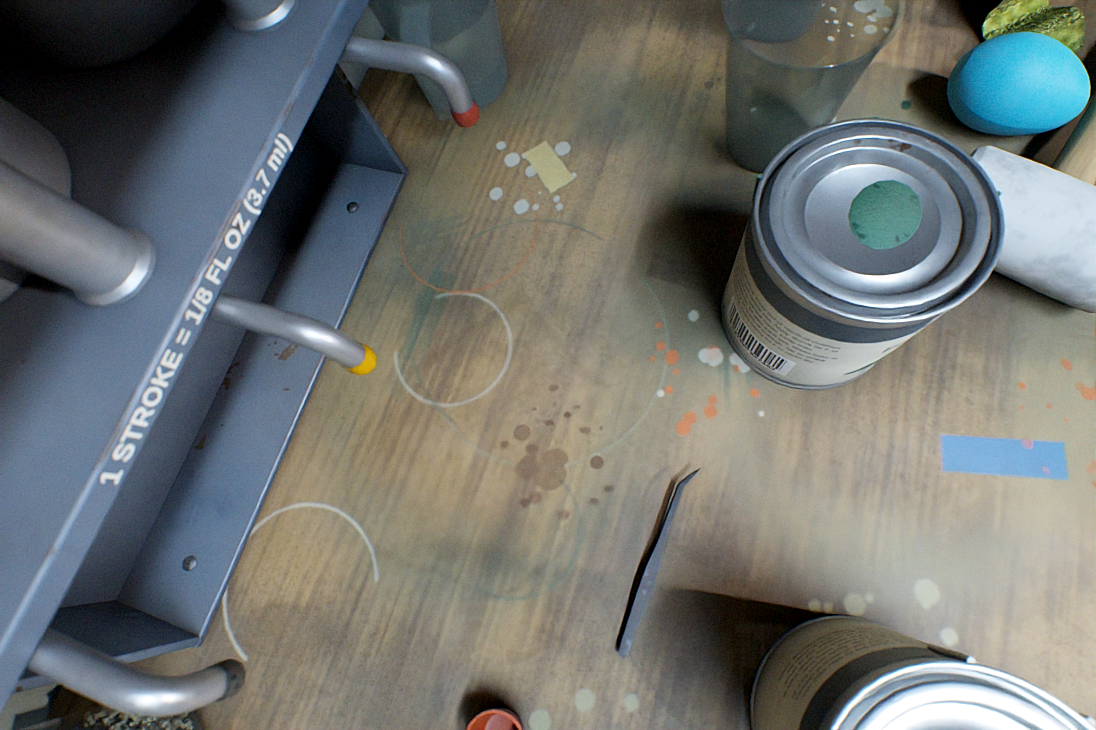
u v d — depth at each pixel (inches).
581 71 18.43
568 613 13.57
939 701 7.99
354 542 14.80
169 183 8.00
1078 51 16.17
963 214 10.33
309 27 8.56
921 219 10.42
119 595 15.00
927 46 16.92
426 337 16.30
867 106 16.59
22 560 6.56
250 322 7.72
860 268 10.30
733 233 15.96
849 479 13.60
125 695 6.42
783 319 11.41
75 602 13.88
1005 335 14.10
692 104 17.45
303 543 14.98
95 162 8.32
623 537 13.92
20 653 6.50
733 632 12.96
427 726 13.24
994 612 12.38
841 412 14.09
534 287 16.30
